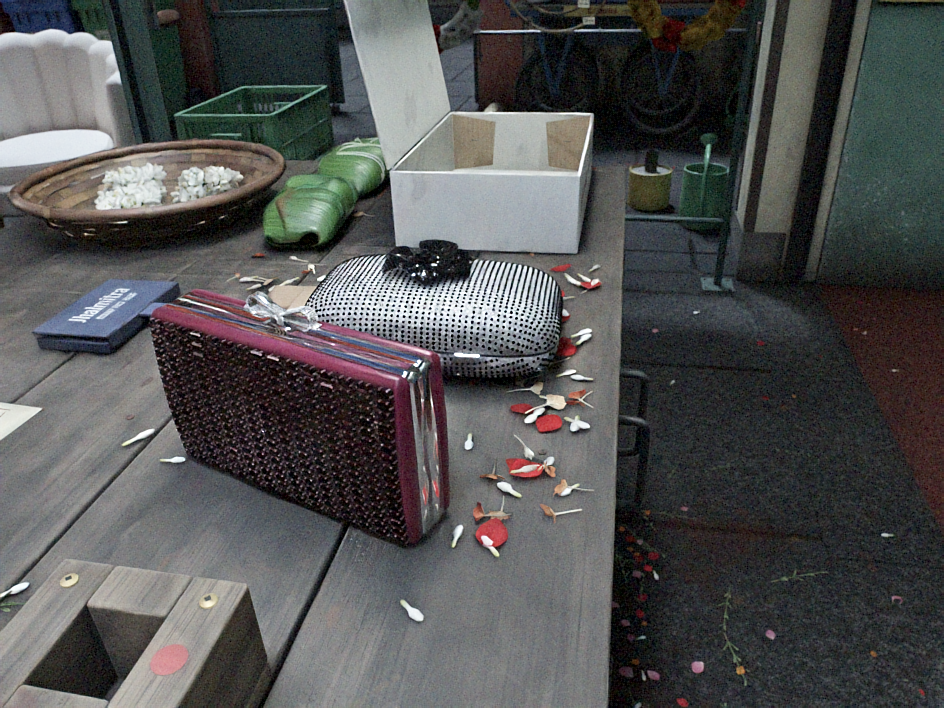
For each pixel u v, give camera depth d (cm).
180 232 83.7
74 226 79.5
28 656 27.9
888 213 224.2
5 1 447.0
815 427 170.2
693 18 435.9
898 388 183.8
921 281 232.6
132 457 49.5
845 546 137.0
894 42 201.4
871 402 178.3
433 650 35.1
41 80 283.7
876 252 230.8
